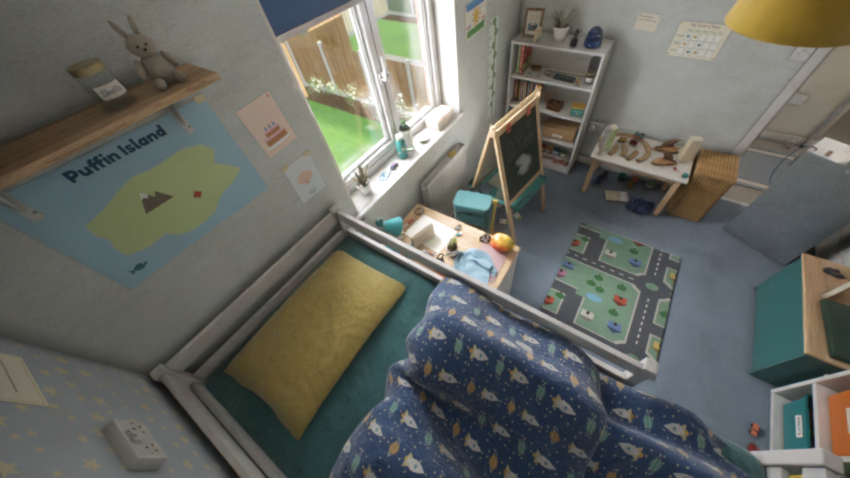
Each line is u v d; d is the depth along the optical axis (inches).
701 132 99.28
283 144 49.91
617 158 103.77
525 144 91.35
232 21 38.05
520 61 105.73
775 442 67.95
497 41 97.67
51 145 26.60
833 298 69.15
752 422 71.20
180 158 38.94
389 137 82.80
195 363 51.98
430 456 34.32
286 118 48.70
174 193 39.86
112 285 38.20
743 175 117.20
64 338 36.34
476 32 85.35
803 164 79.65
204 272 47.22
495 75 105.96
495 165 104.92
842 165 73.92
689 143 95.20
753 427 69.88
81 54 29.29
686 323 86.04
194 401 43.83
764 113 87.25
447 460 35.05
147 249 39.76
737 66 83.87
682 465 34.45
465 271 72.37
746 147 95.12
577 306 91.69
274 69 44.34
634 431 37.35
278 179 51.65
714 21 80.27
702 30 82.53
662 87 96.47
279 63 44.60
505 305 49.15
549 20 100.47
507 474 37.31
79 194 32.71
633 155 103.25
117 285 38.63
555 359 41.63
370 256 64.32
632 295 92.21
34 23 26.56
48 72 28.12
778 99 83.66
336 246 67.27
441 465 34.02
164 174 38.19
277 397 46.89
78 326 36.99
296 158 52.99
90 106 30.74
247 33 39.86
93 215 34.25
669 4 82.59
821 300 68.54
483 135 117.56
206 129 40.09
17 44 26.27
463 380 38.60
